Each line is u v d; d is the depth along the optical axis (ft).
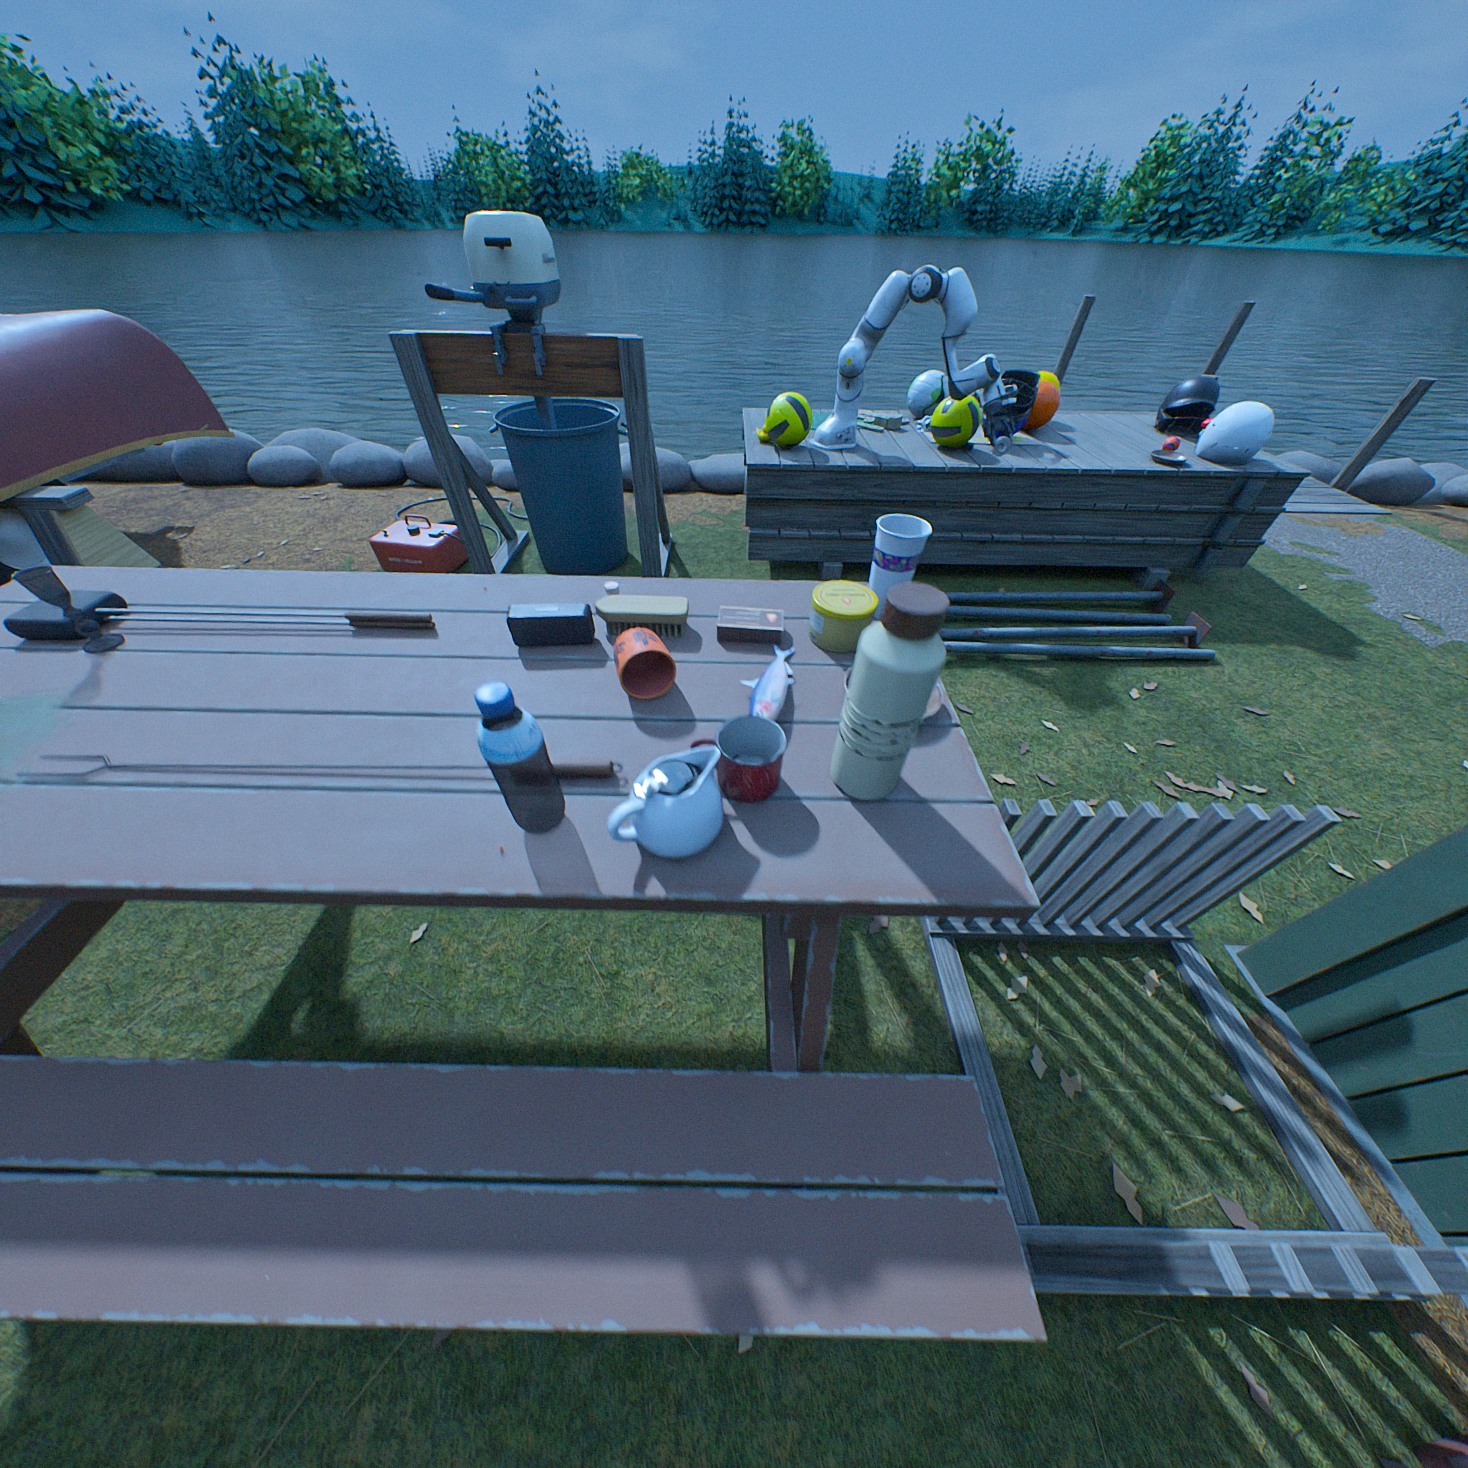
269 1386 2.575
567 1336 2.704
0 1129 2.152
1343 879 4.680
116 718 2.491
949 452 7.675
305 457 11.313
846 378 7.146
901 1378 2.621
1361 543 9.746
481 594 3.350
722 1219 1.990
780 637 2.947
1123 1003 3.904
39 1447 2.439
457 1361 2.640
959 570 8.769
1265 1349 2.705
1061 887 3.955
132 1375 2.594
